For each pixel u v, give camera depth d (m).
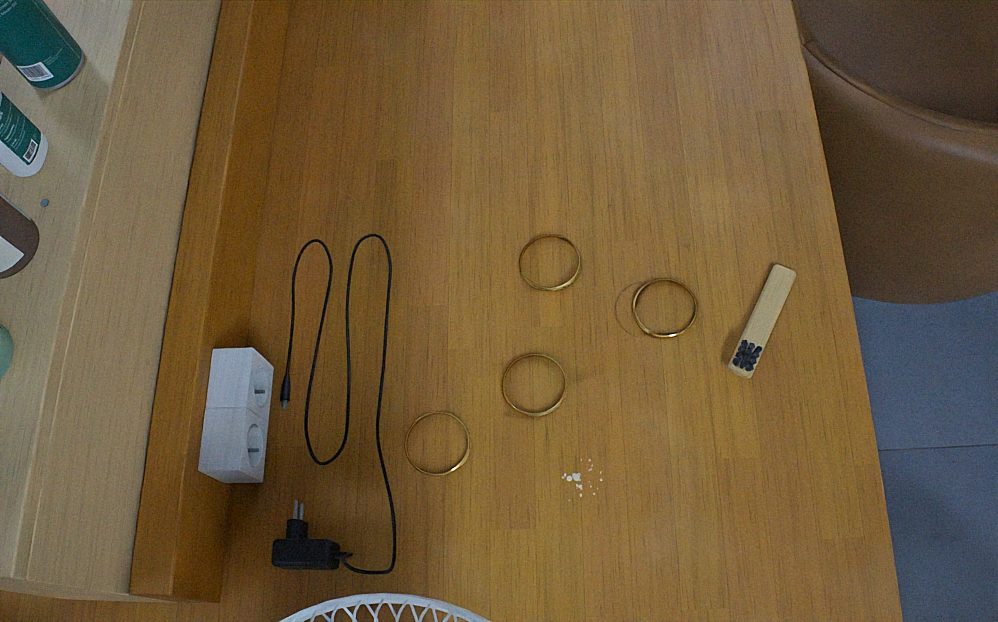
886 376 1.739
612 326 0.887
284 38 1.081
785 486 0.804
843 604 0.756
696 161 0.955
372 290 0.931
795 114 0.968
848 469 0.804
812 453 0.814
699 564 0.784
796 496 0.799
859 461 0.806
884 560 0.767
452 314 0.910
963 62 1.504
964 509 1.615
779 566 0.775
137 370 0.766
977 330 1.756
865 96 1.225
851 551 0.773
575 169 0.966
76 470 0.659
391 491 0.840
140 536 0.734
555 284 0.912
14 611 0.826
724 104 0.982
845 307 0.869
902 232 1.353
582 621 0.774
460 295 0.918
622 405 0.852
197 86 0.918
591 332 0.886
